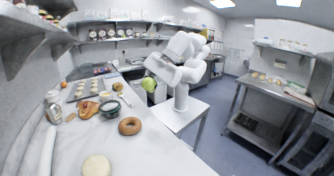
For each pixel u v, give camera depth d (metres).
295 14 1.242
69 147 0.277
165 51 0.414
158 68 0.433
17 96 0.224
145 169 0.257
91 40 1.444
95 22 1.342
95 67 1.674
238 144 1.168
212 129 1.508
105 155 0.285
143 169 0.256
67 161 0.223
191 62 0.677
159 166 0.268
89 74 1.242
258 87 0.840
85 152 0.277
